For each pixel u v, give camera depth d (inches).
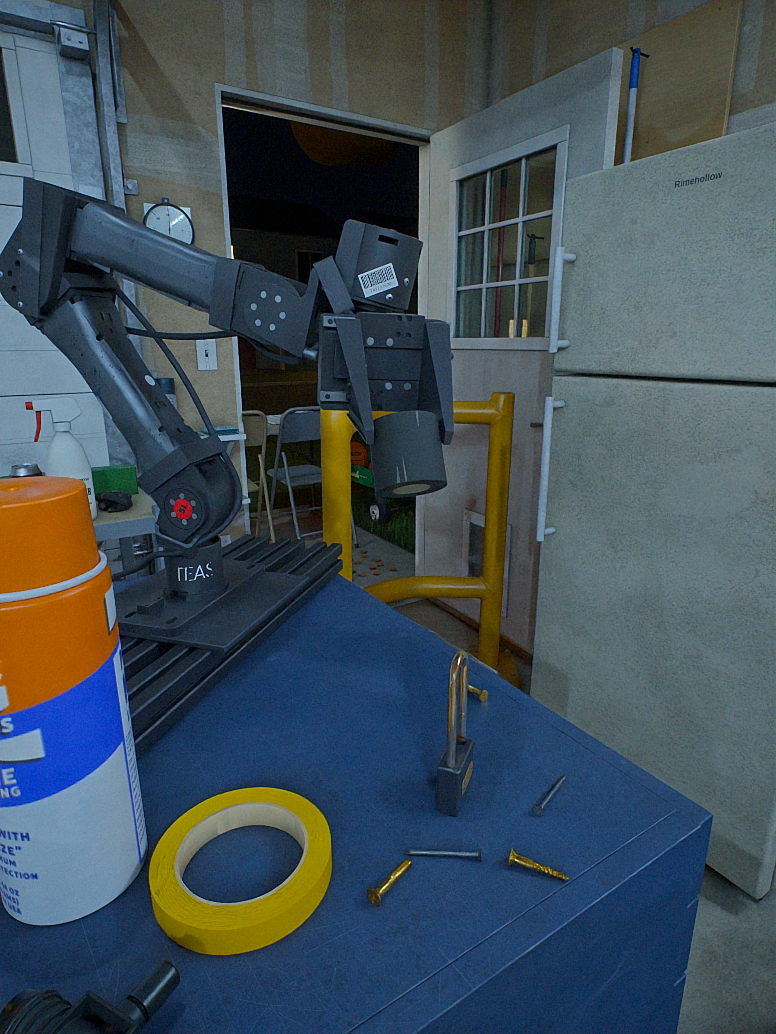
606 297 55.83
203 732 20.57
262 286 21.02
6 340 72.43
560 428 62.67
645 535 56.16
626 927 15.51
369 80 90.99
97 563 13.35
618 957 15.66
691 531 52.30
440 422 16.98
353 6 87.29
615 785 18.08
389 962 12.94
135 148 76.80
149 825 16.62
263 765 18.96
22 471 55.64
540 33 91.86
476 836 16.23
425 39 94.28
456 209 95.25
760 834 51.20
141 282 22.91
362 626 28.20
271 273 22.77
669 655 55.94
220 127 81.53
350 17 87.41
